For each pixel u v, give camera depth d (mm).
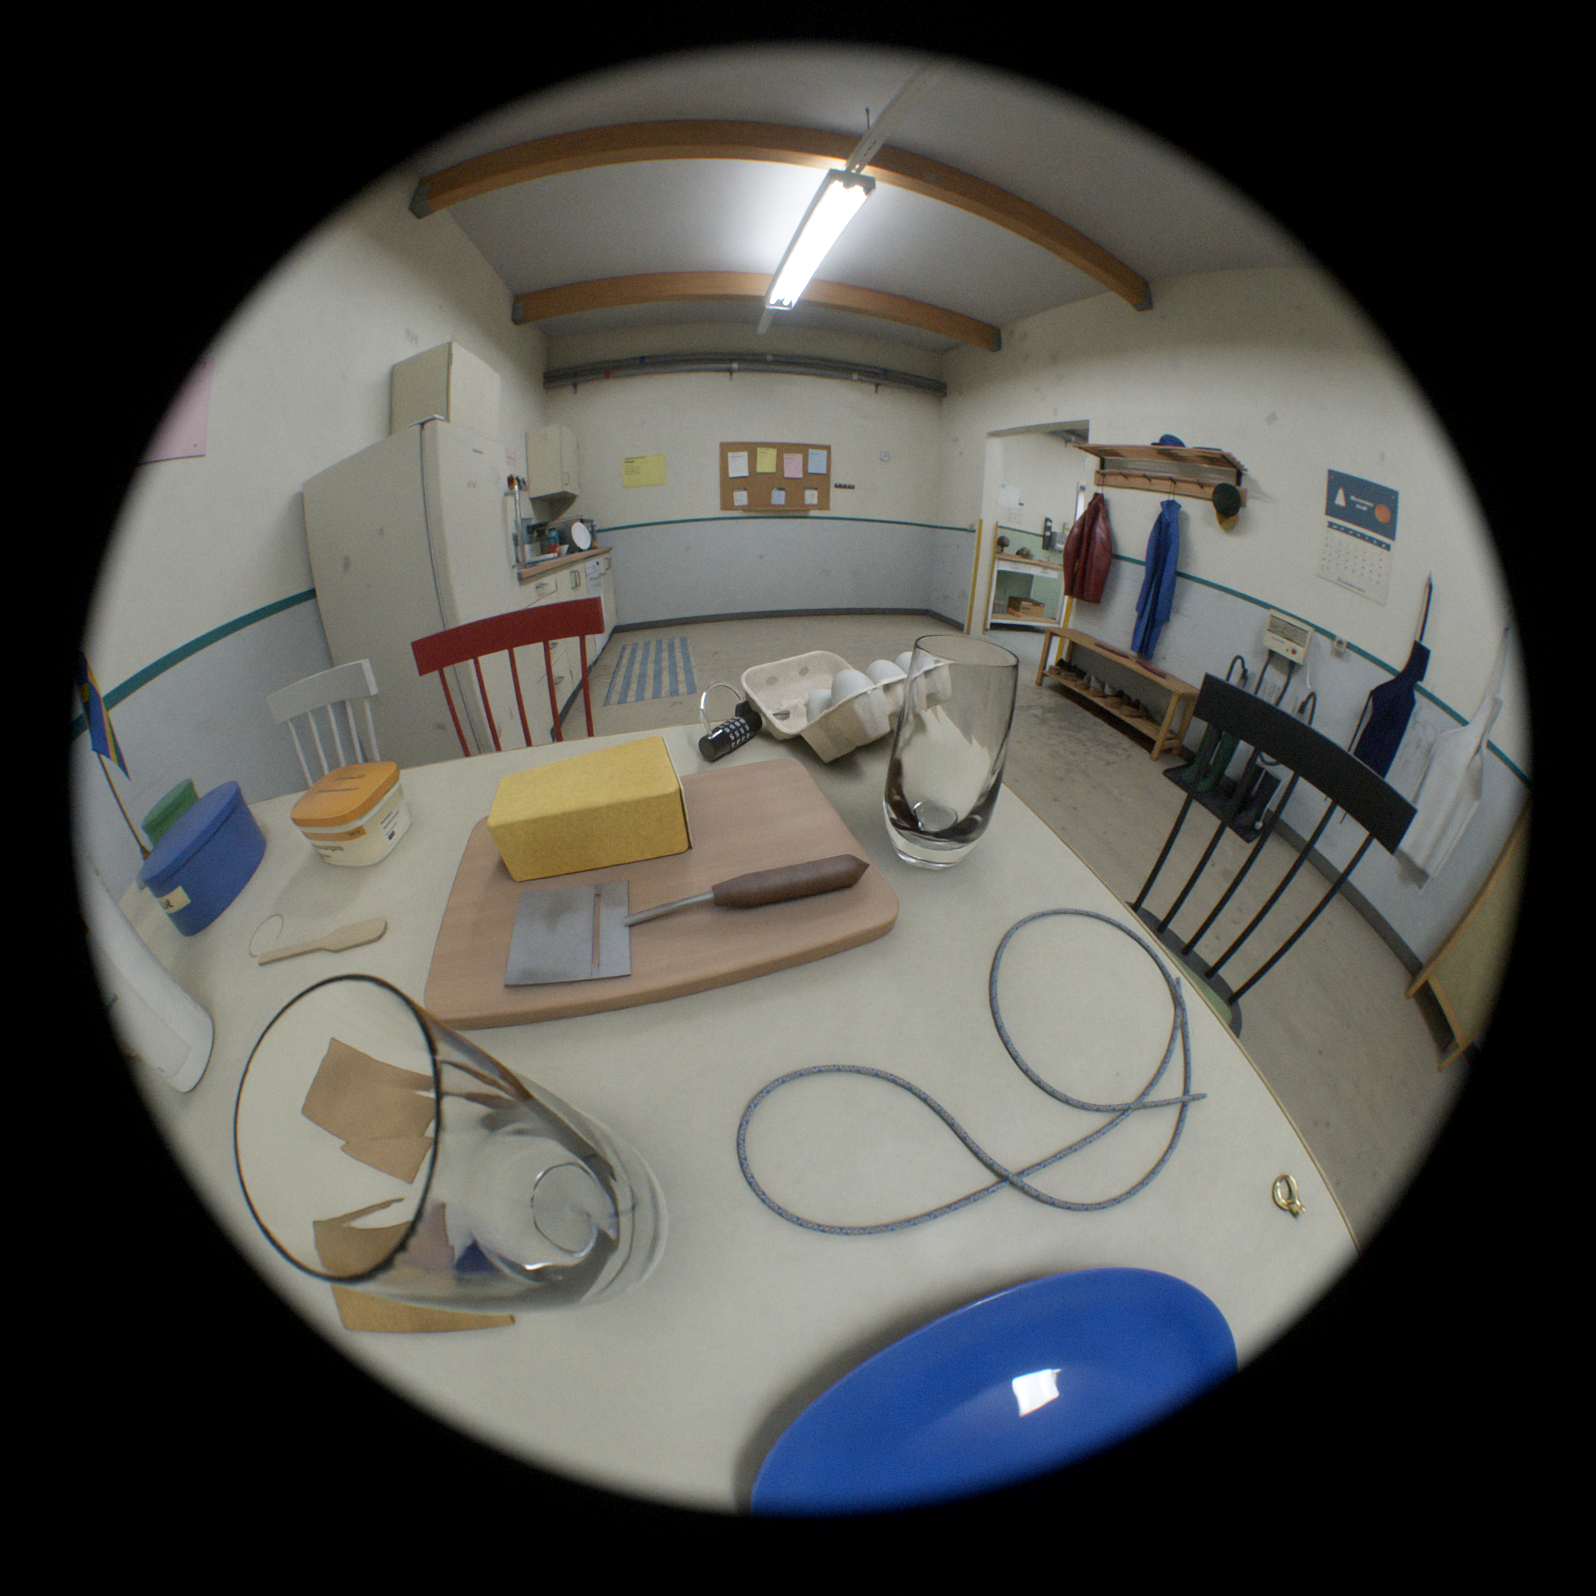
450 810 338
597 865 264
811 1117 158
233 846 184
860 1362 58
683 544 3775
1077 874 284
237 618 406
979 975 220
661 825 266
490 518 1092
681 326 2515
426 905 239
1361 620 723
